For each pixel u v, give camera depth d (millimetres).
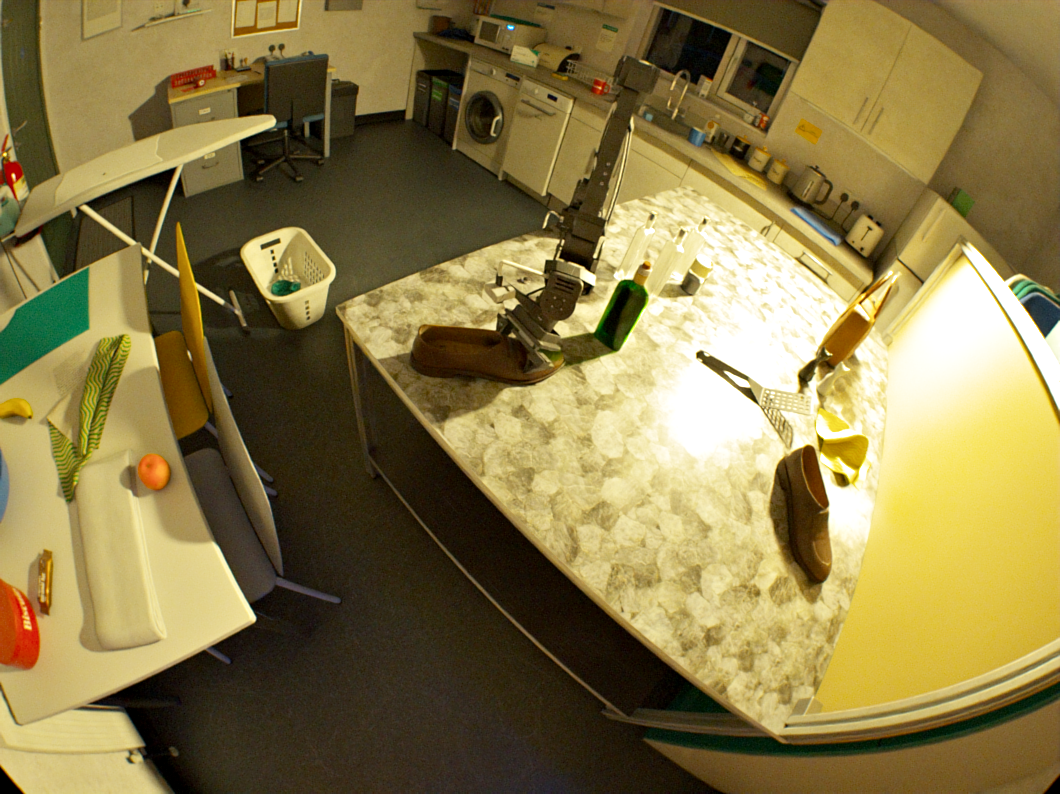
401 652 967
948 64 971
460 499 1151
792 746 418
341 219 2302
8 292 718
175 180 1078
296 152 2719
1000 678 118
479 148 3139
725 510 680
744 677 457
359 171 2751
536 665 1031
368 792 606
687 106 2411
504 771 755
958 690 165
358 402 996
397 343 765
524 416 726
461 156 3280
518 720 889
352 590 1059
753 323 1136
